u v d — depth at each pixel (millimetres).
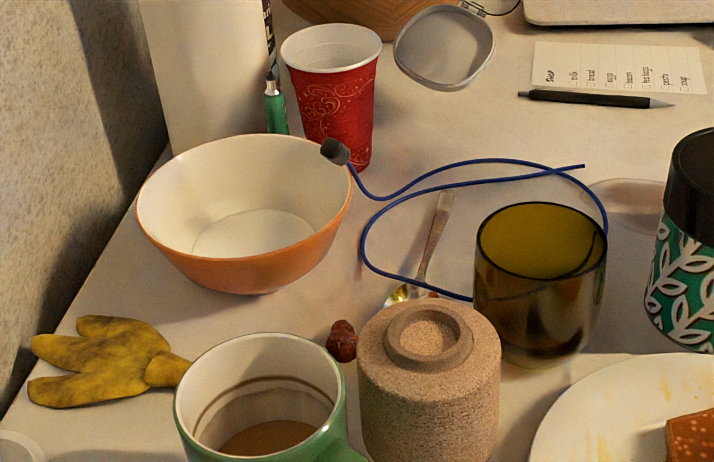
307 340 442
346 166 622
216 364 445
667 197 533
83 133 677
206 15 635
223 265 552
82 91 672
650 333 573
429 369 455
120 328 586
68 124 653
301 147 655
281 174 667
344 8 848
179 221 642
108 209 727
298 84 680
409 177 728
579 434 493
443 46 772
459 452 475
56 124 635
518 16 961
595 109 799
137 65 770
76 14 657
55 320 647
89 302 625
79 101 668
